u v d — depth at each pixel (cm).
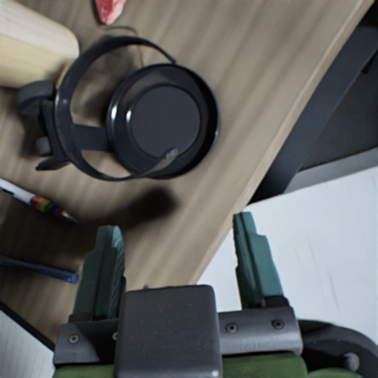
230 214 26.3
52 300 39.1
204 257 28.6
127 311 11.8
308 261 39.9
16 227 38.5
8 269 41.3
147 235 30.6
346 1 17.5
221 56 22.0
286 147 74.1
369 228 34.5
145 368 10.3
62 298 38.2
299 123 70.3
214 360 10.0
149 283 32.0
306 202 37.8
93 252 19.3
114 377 10.5
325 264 38.9
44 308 40.1
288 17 18.9
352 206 34.9
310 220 38.2
